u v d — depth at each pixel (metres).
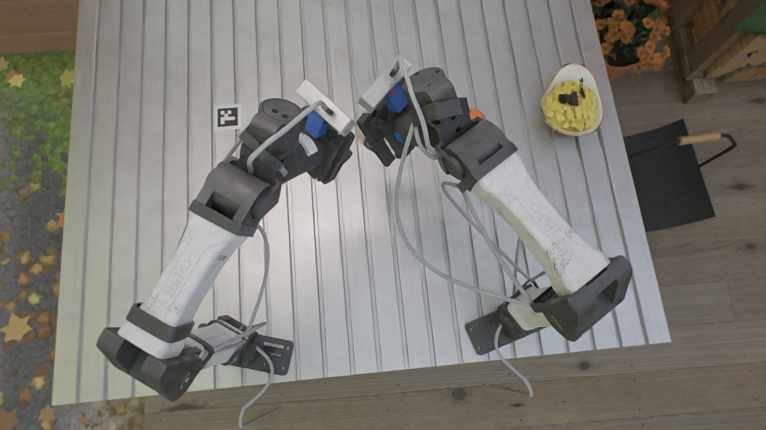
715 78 2.090
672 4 2.029
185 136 1.173
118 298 1.076
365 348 1.049
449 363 1.042
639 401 1.762
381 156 0.814
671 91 2.075
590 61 1.225
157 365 0.591
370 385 1.775
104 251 1.102
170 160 1.157
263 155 0.638
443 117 0.657
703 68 1.909
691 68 1.942
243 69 1.218
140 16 1.257
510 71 1.218
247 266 1.094
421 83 0.675
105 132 1.175
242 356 0.939
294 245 1.106
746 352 1.806
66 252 1.101
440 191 1.139
